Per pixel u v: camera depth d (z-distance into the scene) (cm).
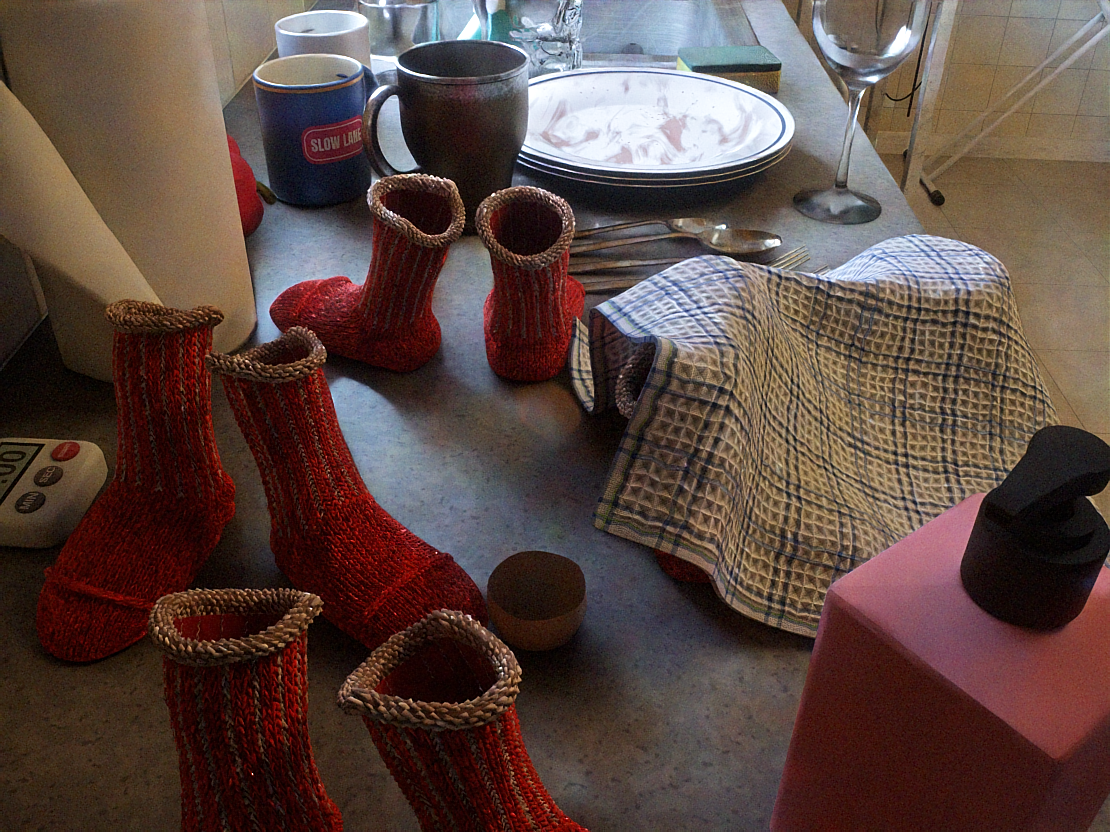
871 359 54.2
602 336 50.7
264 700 30.0
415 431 56.5
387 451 55.0
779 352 48.1
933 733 27.8
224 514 48.6
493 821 29.9
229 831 30.8
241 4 103.6
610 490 40.3
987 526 26.9
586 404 58.2
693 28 146.4
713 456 40.1
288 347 45.1
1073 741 25.1
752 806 37.8
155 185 54.0
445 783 28.8
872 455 51.7
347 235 76.3
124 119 51.4
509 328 58.4
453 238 55.2
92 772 38.5
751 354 44.1
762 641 44.4
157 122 52.5
